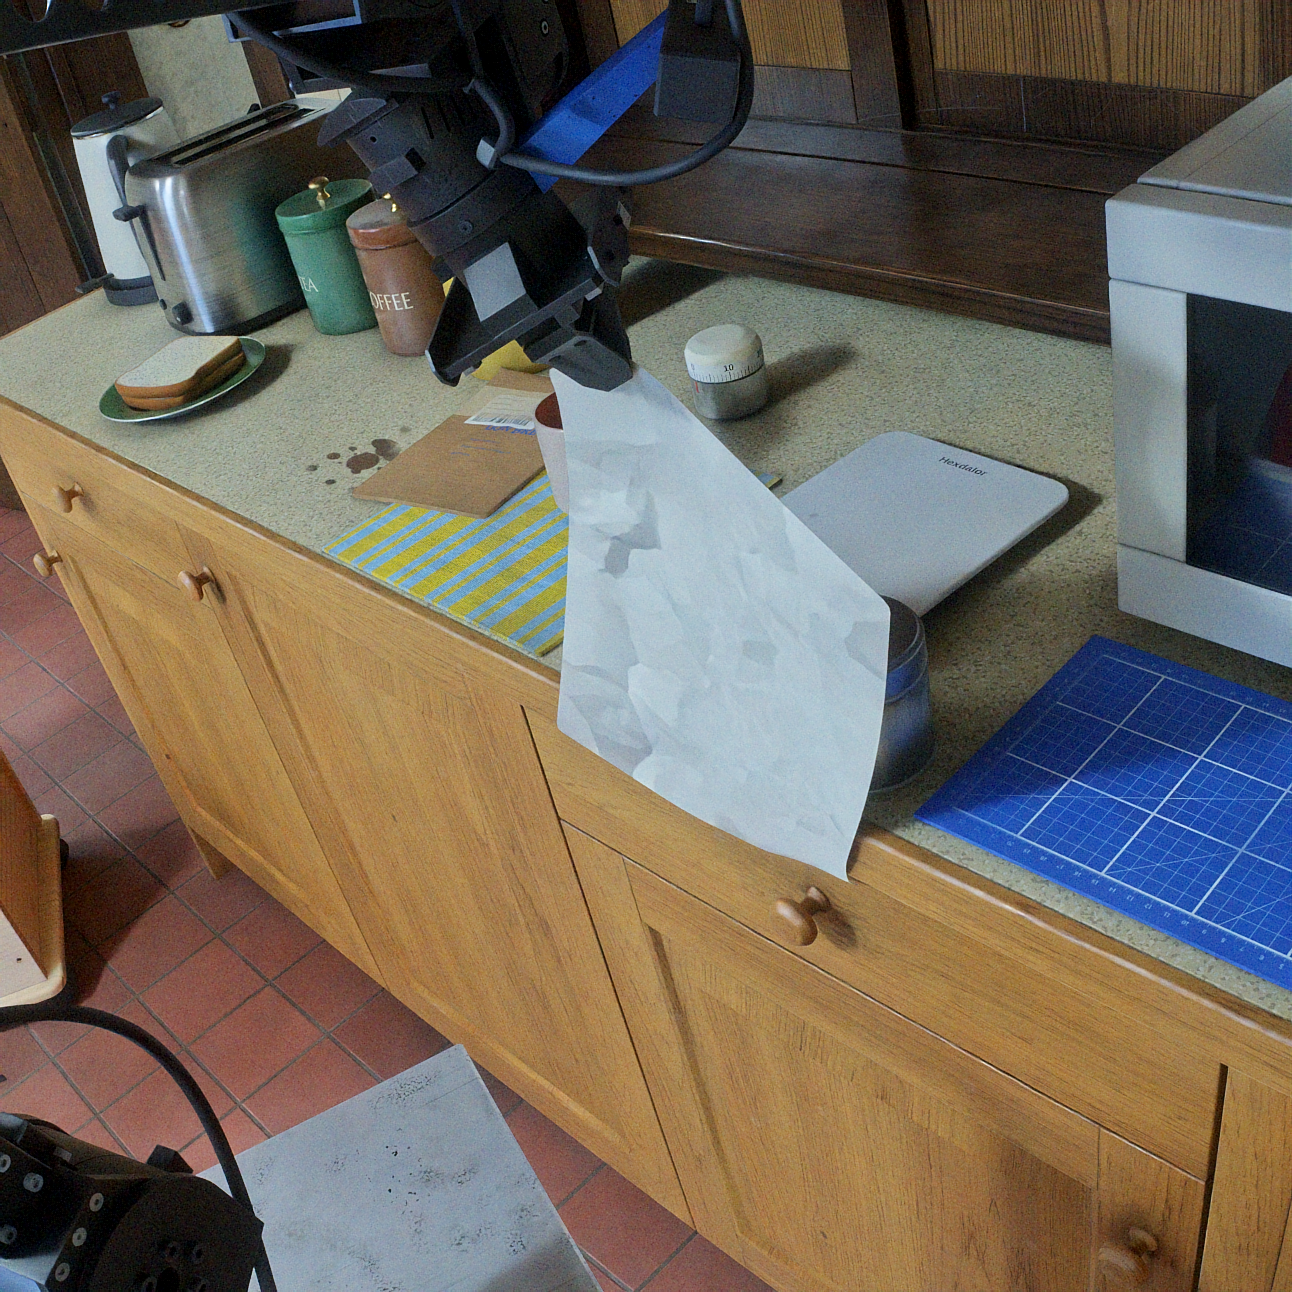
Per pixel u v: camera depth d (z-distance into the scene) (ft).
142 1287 1.393
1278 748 2.412
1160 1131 2.457
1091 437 3.380
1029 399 3.584
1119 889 2.238
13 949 6.398
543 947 4.250
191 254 4.852
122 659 6.246
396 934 5.379
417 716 3.933
